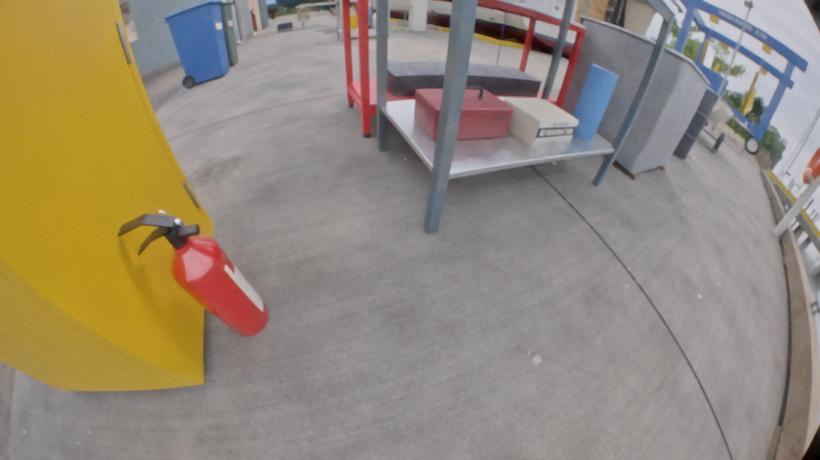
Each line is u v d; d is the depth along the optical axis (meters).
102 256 0.212
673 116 0.749
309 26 6.595
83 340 0.163
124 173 0.280
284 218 0.748
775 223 0.969
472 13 0.317
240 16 4.986
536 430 0.375
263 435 0.361
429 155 0.632
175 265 0.315
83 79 0.158
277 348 0.489
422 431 0.392
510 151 0.672
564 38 0.819
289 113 1.292
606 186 0.940
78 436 0.196
